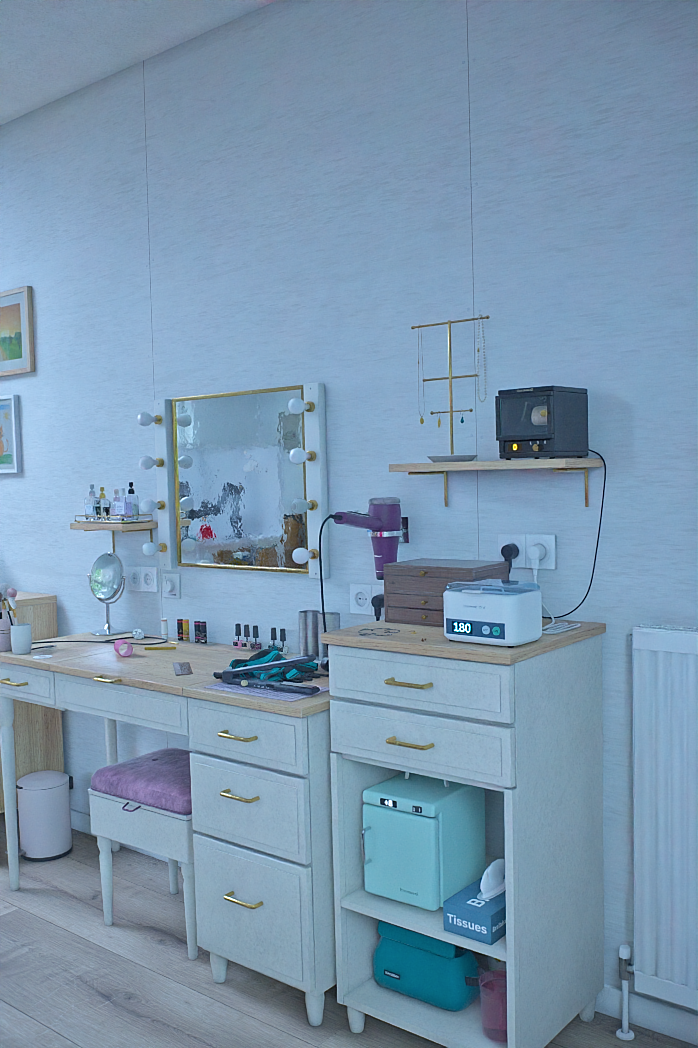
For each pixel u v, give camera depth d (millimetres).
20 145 3527
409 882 2114
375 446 2584
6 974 2500
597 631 2151
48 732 3497
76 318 3372
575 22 2159
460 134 2364
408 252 2481
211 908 2378
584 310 2189
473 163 2346
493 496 2366
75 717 3514
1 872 3162
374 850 2167
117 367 3246
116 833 2687
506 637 1907
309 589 2762
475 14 2317
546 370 2257
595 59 2135
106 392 3290
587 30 2143
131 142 3136
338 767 2168
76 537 3445
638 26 2070
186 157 2978
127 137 3147
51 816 3250
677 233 2046
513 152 2277
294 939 2205
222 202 2891
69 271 3383
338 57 2585
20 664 2828
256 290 2824
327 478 2696
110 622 3239
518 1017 1918
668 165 2049
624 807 2198
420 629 2169
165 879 3081
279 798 2208
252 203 2814
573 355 2212
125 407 3231
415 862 2101
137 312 3165
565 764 2057
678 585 2090
